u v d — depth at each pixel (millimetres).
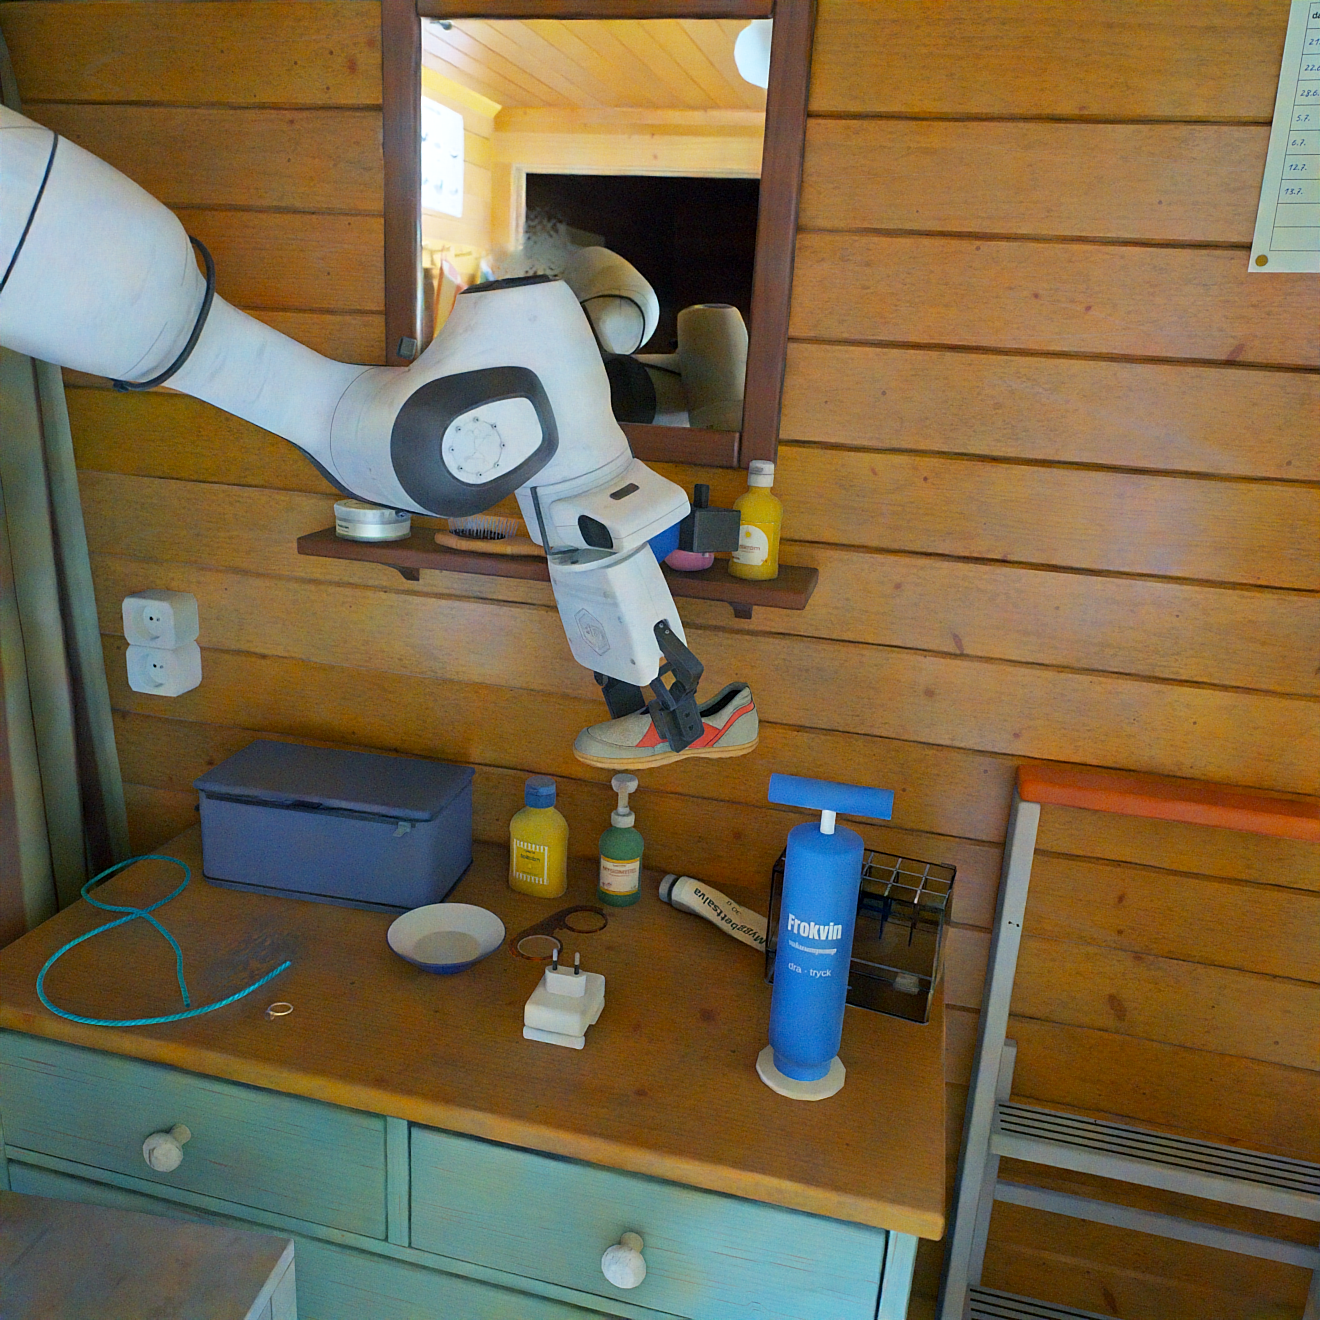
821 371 1043
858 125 980
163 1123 936
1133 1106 1163
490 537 1076
